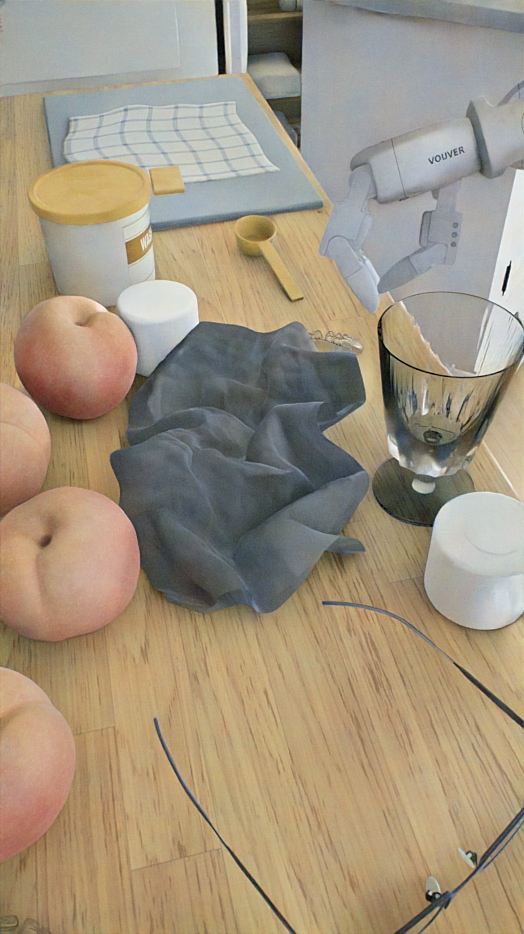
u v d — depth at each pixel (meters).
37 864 0.344
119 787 0.368
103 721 0.391
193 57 1.050
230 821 0.356
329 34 1.342
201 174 0.803
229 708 0.395
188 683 0.406
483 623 0.419
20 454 0.447
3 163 0.853
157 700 0.399
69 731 0.340
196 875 0.340
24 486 0.457
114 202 0.604
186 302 0.565
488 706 0.394
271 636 0.425
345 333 0.621
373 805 0.360
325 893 0.334
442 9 1.196
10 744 0.311
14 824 0.310
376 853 0.346
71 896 0.335
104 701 0.399
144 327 0.552
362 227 0.542
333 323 0.631
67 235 0.606
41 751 0.316
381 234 1.527
